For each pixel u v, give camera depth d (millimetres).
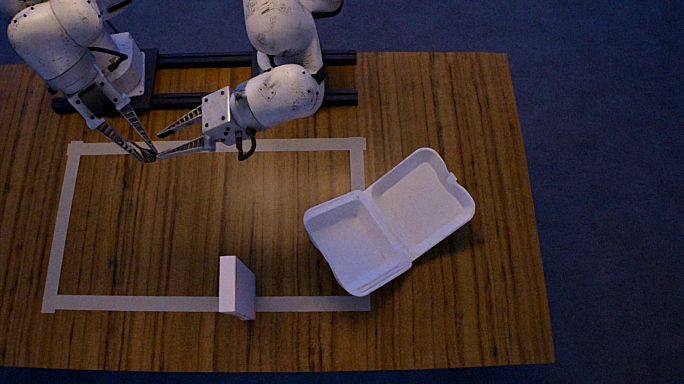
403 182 1051
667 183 1931
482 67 1192
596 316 1741
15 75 1182
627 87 2094
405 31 2183
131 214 1053
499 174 1091
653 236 1850
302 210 1059
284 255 1024
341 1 871
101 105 645
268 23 605
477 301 991
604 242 1841
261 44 620
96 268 1010
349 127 1130
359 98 1157
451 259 1022
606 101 2066
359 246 1008
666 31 2213
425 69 1188
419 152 1014
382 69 1187
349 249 993
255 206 1061
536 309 985
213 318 977
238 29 2183
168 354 950
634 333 1718
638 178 1938
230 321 975
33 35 563
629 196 1909
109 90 662
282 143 1114
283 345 959
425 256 1024
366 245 1018
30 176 1083
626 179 1936
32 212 1052
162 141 1115
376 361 949
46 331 962
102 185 1076
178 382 1656
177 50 2142
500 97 1162
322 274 1010
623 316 1740
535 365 1681
